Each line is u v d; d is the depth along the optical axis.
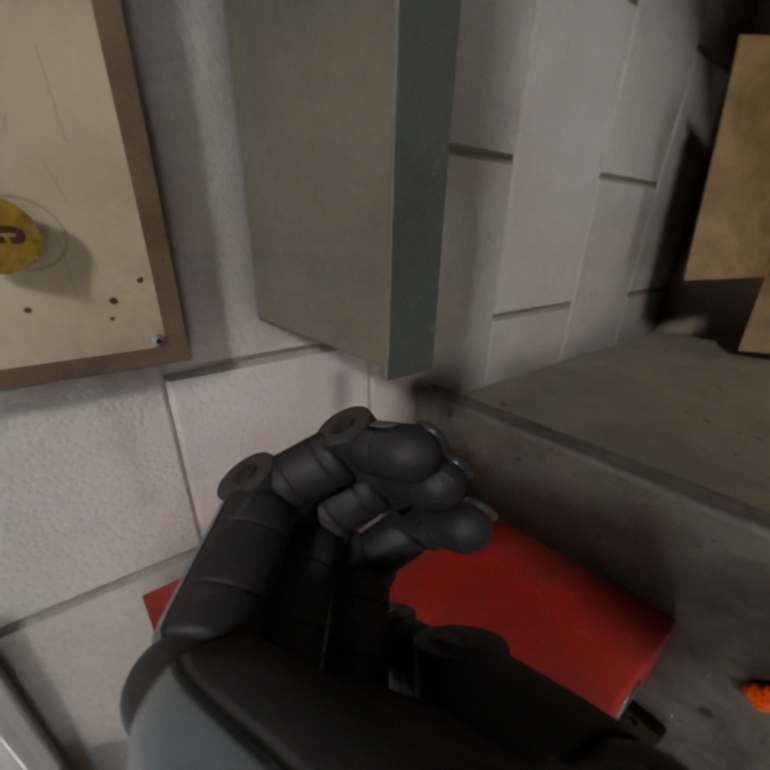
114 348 0.268
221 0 0.261
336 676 0.081
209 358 0.342
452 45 0.164
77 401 0.294
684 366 0.621
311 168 0.233
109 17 0.212
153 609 0.332
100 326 0.259
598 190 0.596
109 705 0.407
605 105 0.533
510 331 0.588
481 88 0.405
